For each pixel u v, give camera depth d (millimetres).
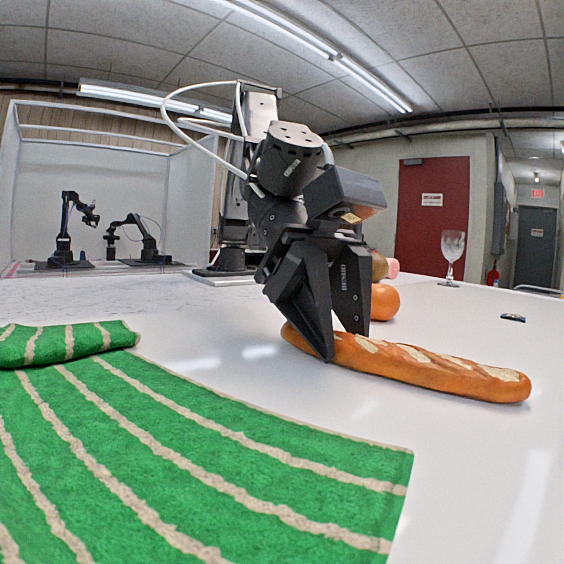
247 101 476
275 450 142
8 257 1559
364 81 2239
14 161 1496
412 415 184
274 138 278
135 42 1706
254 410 180
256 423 166
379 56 1925
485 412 178
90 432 127
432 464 132
